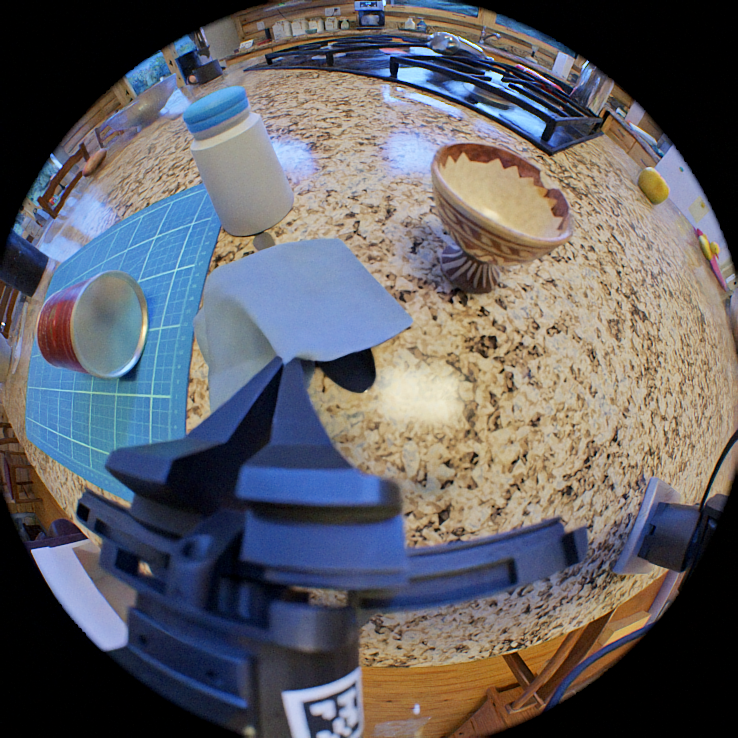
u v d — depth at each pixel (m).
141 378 0.147
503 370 0.145
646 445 0.128
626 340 0.146
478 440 0.137
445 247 0.158
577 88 0.161
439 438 0.138
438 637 0.110
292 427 0.070
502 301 0.153
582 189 0.183
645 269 0.162
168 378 0.146
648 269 0.162
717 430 0.114
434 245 0.162
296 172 0.182
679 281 0.162
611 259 0.162
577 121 0.169
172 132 0.246
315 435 0.067
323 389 0.145
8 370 0.169
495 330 0.149
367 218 0.167
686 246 0.183
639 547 0.097
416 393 0.143
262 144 0.108
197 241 0.168
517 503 0.129
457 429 0.139
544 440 0.135
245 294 0.118
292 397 0.081
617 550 0.111
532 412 0.139
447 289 0.155
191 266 0.163
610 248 0.165
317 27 0.665
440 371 0.145
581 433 0.135
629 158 0.240
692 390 0.132
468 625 0.111
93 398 0.145
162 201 0.186
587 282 0.156
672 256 0.171
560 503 0.126
